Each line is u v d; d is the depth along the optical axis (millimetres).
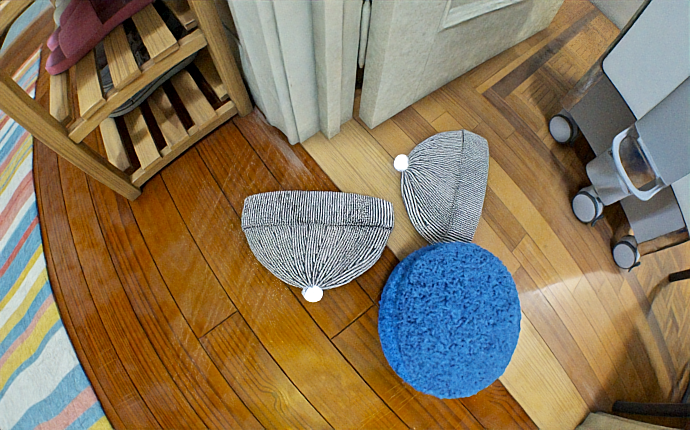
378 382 418
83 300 440
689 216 214
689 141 185
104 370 396
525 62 664
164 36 343
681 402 176
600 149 449
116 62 331
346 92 485
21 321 396
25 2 123
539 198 526
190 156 548
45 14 913
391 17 311
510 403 393
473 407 396
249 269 478
